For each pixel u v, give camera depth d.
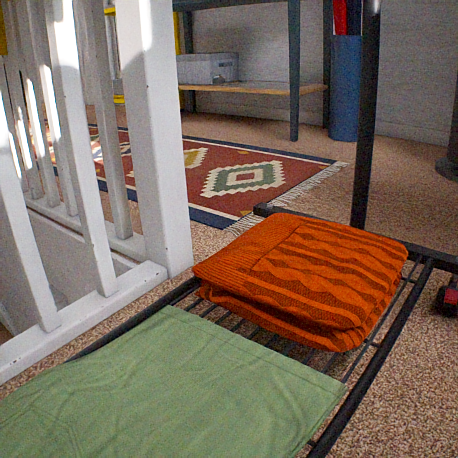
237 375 0.417
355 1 1.364
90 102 3.180
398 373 0.529
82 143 0.560
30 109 0.940
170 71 0.630
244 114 2.237
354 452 0.423
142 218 0.754
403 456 0.410
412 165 1.366
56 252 1.085
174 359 0.442
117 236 0.883
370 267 0.504
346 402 0.386
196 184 1.238
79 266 1.011
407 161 1.410
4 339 2.014
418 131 1.658
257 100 2.157
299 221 0.625
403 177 1.253
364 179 0.656
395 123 1.724
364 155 0.637
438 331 0.598
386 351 0.449
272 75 2.031
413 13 1.459
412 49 1.531
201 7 1.939
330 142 1.663
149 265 0.775
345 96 1.580
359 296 0.456
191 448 0.336
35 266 0.549
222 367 0.429
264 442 0.341
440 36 1.432
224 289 0.516
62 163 0.936
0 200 0.492
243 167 1.370
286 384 0.401
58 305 1.397
